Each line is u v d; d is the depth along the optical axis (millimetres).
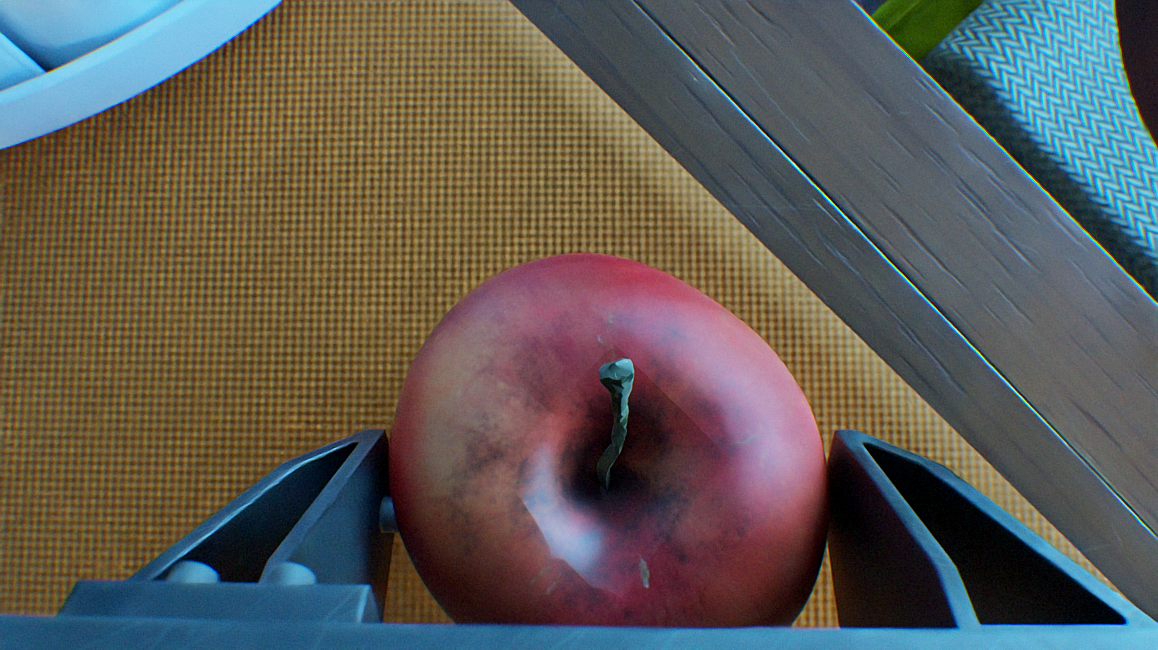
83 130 169
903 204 166
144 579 97
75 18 136
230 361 164
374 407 162
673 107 169
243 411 163
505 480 104
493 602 104
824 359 160
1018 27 460
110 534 161
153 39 144
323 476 116
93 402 164
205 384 164
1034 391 162
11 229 168
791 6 171
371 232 165
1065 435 161
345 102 168
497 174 165
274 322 165
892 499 98
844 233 166
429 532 107
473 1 169
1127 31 262
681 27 171
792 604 108
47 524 161
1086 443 161
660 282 115
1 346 165
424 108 167
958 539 106
